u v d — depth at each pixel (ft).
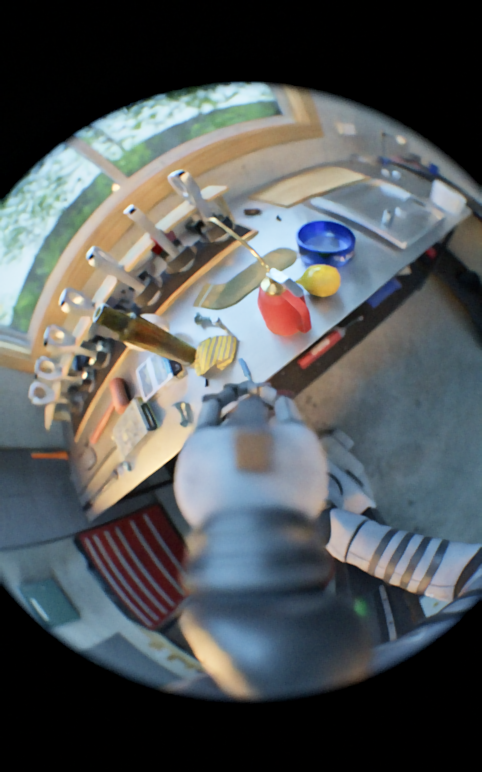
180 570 3.314
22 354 1.197
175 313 1.397
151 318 1.087
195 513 0.225
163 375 1.209
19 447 1.861
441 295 2.660
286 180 1.223
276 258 1.118
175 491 4.699
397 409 3.067
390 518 2.689
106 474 1.539
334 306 0.952
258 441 0.208
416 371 2.962
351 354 3.575
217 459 0.260
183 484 0.268
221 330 1.200
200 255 1.347
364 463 3.185
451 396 2.509
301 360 3.073
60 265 1.050
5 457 1.346
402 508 2.626
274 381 3.379
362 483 2.495
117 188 0.765
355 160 0.930
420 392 2.882
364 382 3.411
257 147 0.787
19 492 1.323
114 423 1.533
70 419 1.994
